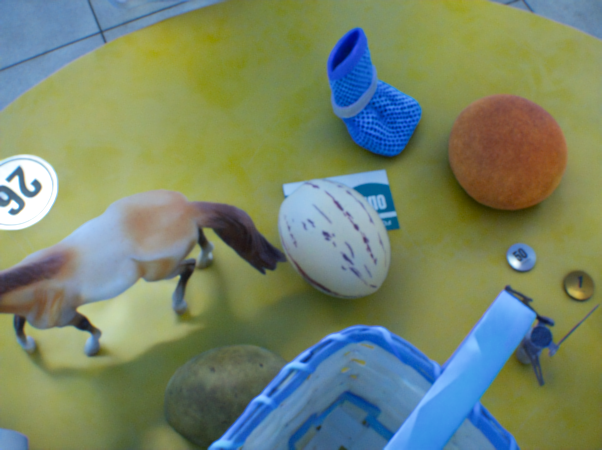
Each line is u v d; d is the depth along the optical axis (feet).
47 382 1.827
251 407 1.411
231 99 2.197
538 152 1.921
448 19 2.334
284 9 2.349
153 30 2.314
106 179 2.080
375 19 2.332
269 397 1.422
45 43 5.427
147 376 1.837
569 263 1.969
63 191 2.064
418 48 2.282
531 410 1.798
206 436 1.615
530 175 1.919
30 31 5.480
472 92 2.210
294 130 2.149
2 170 2.093
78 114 2.176
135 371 1.842
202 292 1.935
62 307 1.566
